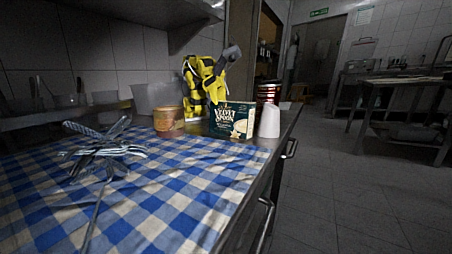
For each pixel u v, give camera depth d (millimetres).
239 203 197
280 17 3091
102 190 218
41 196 239
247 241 839
